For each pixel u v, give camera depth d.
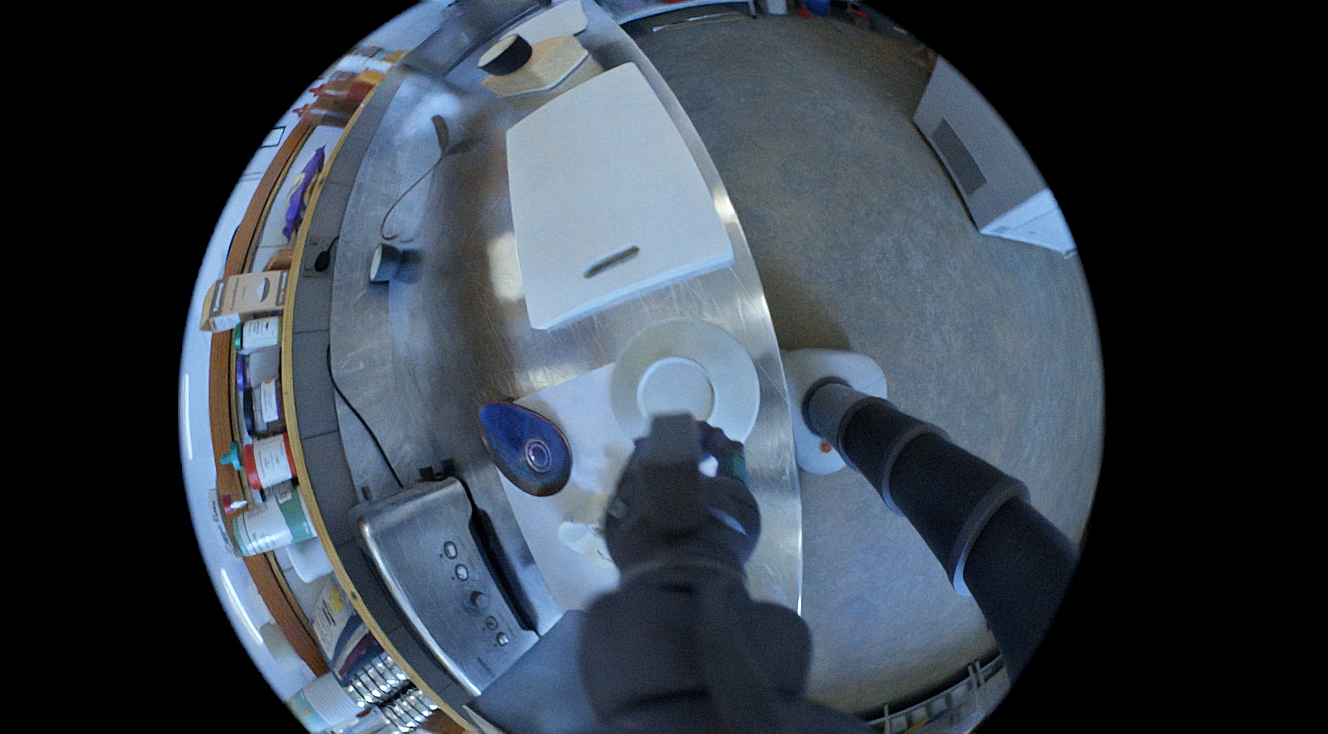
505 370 0.336
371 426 0.409
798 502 0.238
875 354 0.870
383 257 0.374
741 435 0.244
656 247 0.230
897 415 0.324
